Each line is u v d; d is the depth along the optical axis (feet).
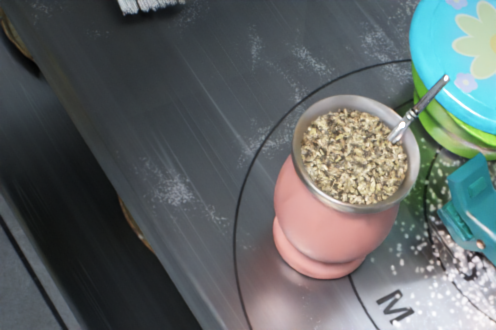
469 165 2.341
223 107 2.455
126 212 4.298
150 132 2.377
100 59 2.418
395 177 2.085
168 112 2.410
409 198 2.493
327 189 2.034
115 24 2.467
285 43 2.577
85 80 2.385
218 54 2.511
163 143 2.374
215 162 2.391
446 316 2.393
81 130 2.442
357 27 2.657
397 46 2.667
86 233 4.281
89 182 4.376
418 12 2.397
